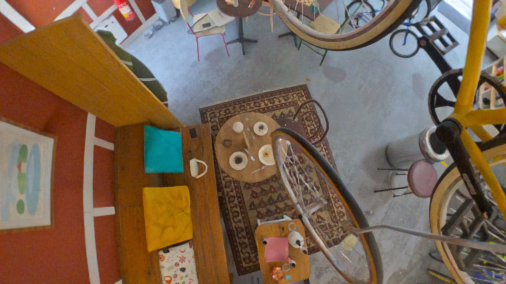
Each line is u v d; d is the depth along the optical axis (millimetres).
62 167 1031
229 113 2472
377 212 2196
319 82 2656
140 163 1585
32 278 637
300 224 1512
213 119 2442
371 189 2273
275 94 2571
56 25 596
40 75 818
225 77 2620
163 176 1839
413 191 1659
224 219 2120
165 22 2858
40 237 765
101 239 1244
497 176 2367
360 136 2460
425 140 1755
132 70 1102
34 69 764
